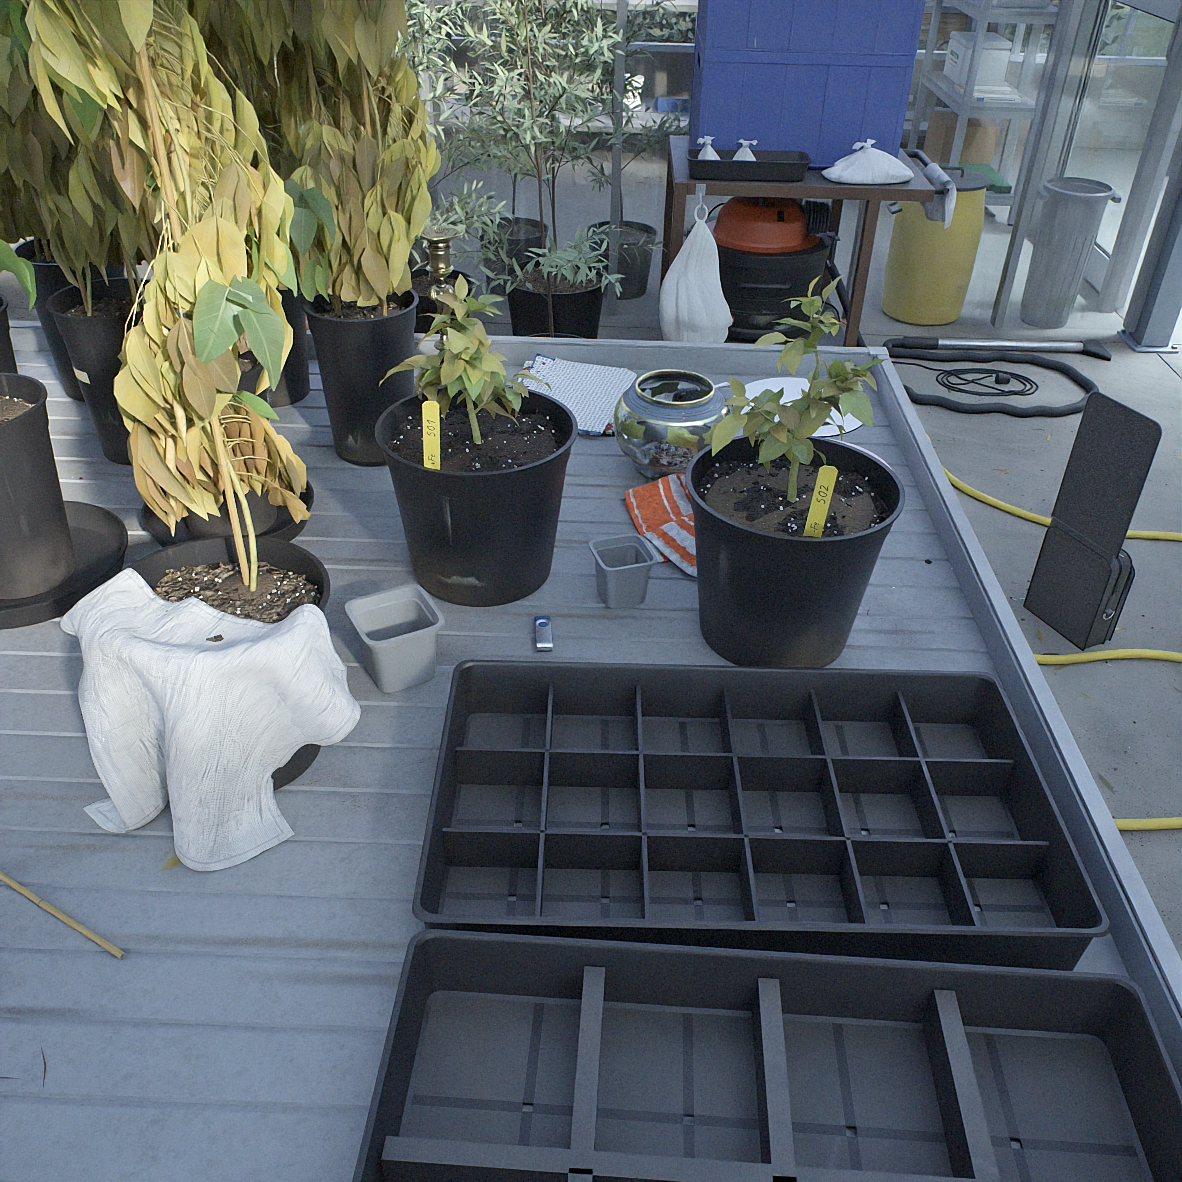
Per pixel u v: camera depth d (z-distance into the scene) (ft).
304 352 5.725
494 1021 2.848
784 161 10.327
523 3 9.147
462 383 3.976
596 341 6.194
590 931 2.896
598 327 12.234
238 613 3.364
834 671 3.711
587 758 3.468
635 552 4.432
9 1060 2.744
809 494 3.977
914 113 18.595
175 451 3.252
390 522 4.854
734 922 2.855
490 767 3.495
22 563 4.220
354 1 4.074
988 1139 2.466
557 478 4.156
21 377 4.201
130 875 3.226
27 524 4.150
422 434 4.296
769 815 3.458
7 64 4.144
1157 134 12.793
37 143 4.258
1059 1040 2.839
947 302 13.333
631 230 14.182
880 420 5.788
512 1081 2.714
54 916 3.101
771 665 4.010
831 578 3.736
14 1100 2.672
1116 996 2.758
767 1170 2.398
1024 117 16.082
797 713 3.801
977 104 16.109
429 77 11.847
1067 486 8.022
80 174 3.890
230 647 3.095
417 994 2.780
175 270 2.707
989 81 17.214
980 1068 2.770
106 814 3.392
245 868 3.256
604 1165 2.399
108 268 5.427
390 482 5.142
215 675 3.057
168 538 4.685
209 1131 2.608
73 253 4.602
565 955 2.811
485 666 3.708
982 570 4.377
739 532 3.667
